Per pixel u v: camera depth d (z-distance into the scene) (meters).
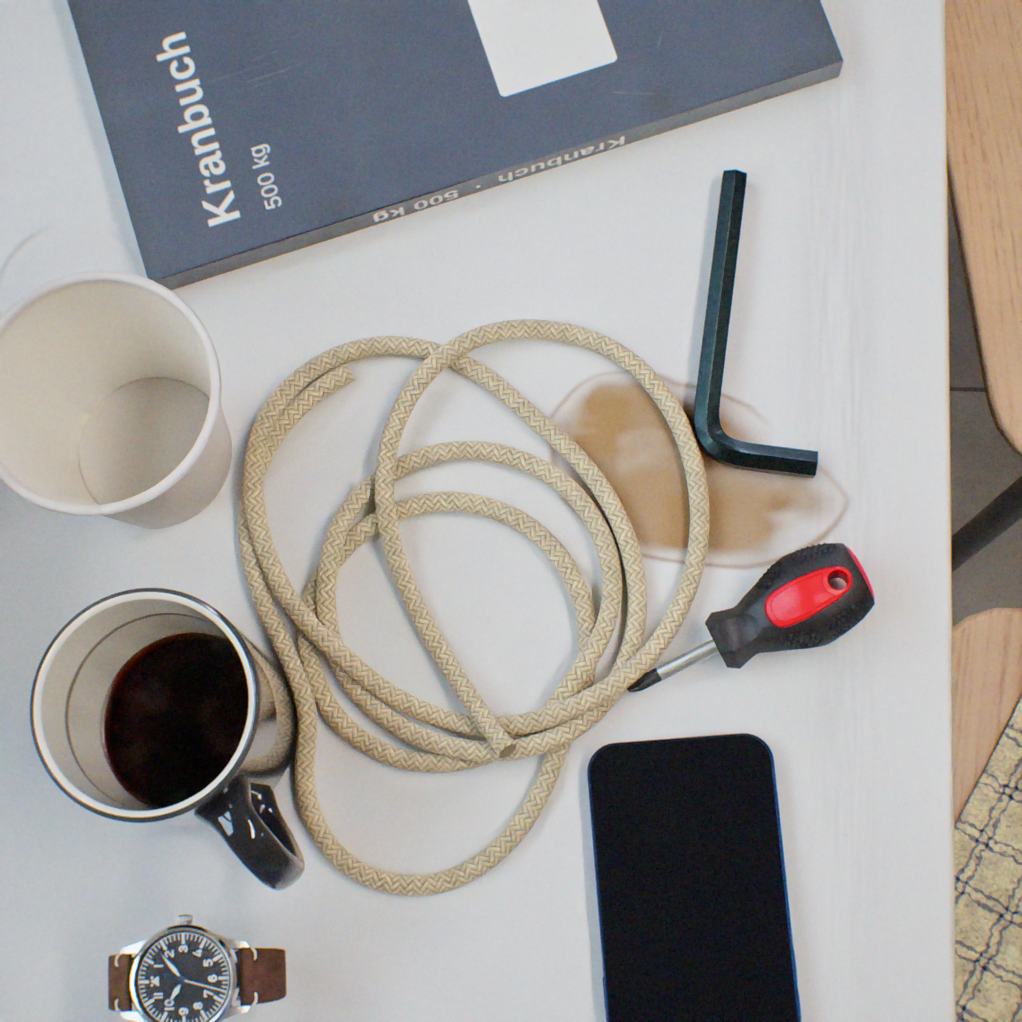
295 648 0.714
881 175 0.752
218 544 0.732
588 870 0.699
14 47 0.782
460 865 0.696
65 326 0.681
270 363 0.747
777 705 0.709
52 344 0.685
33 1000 0.699
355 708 0.716
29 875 0.709
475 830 0.704
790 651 0.713
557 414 0.737
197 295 0.755
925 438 0.728
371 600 0.725
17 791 0.716
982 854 0.970
